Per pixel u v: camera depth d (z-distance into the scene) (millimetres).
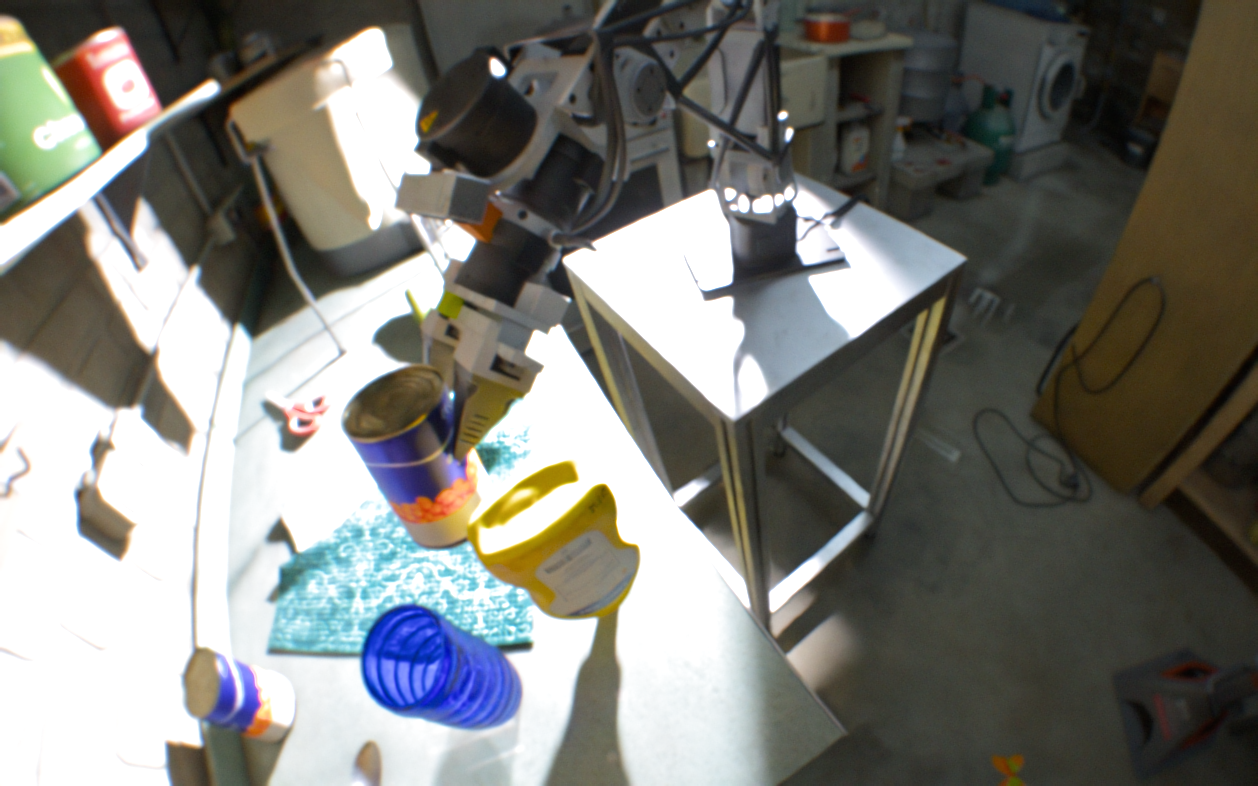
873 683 1144
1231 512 1163
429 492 282
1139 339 1155
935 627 1225
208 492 446
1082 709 1043
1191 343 1021
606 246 735
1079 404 1435
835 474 1370
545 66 272
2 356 142
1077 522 1385
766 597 1020
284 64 900
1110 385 1269
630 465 528
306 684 355
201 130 629
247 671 295
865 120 2053
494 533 275
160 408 408
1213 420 1073
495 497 287
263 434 565
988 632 1204
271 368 659
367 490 501
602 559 336
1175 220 920
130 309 367
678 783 336
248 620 387
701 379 557
